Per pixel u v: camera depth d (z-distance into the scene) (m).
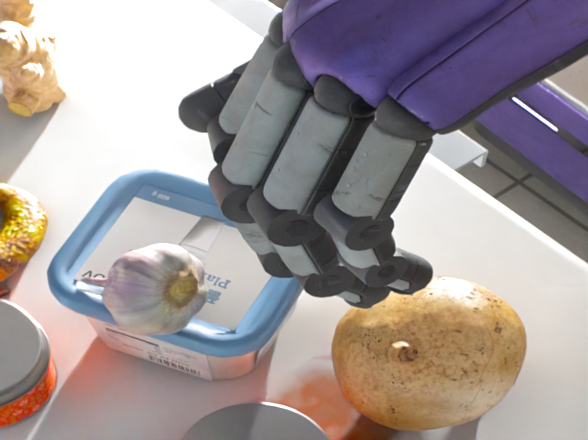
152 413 0.921
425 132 0.648
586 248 1.968
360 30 0.665
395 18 0.657
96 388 0.930
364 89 0.659
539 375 0.939
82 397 0.927
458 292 0.872
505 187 2.018
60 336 0.949
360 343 0.873
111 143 1.031
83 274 0.863
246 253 0.872
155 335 0.850
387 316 0.871
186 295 0.819
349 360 0.876
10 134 1.034
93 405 0.924
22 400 0.891
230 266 0.867
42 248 0.985
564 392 0.933
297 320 0.958
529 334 0.955
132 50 1.075
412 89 0.638
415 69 0.644
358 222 0.669
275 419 0.857
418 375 0.852
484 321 0.859
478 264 0.982
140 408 0.923
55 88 1.025
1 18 0.978
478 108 0.643
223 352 0.841
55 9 1.096
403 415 0.866
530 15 0.632
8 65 0.960
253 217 0.721
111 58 1.071
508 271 0.980
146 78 1.062
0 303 0.896
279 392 0.930
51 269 0.863
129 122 1.041
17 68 0.977
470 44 0.636
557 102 1.784
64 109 1.046
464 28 0.647
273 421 0.857
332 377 0.936
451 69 0.635
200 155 1.026
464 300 0.867
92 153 1.026
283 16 0.717
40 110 1.032
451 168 1.042
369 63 0.656
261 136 0.714
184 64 1.069
